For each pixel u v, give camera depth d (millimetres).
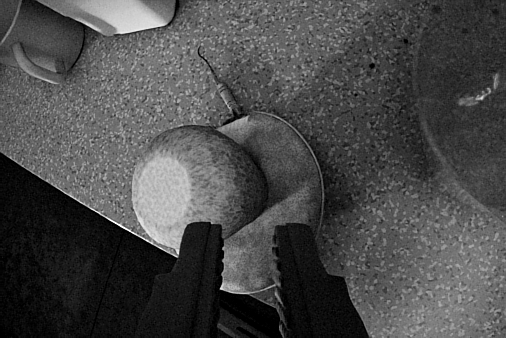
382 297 287
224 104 346
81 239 1507
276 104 331
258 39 343
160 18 354
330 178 310
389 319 283
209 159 216
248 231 281
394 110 300
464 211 275
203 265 102
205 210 212
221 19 357
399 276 285
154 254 1391
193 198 212
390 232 291
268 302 314
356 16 317
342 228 303
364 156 304
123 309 1410
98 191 381
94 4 317
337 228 304
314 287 92
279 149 276
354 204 302
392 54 305
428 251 280
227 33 354
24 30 334
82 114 399
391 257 289
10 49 336
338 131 312
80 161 392
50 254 1557
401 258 286
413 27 301
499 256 263
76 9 324
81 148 394
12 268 1633
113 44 396
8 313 1622
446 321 269
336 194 307
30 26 338
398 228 289
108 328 1425
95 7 323
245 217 235
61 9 322
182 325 77
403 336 278
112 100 387
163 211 221
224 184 214
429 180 286
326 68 321
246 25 348
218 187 213
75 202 1535
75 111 403
